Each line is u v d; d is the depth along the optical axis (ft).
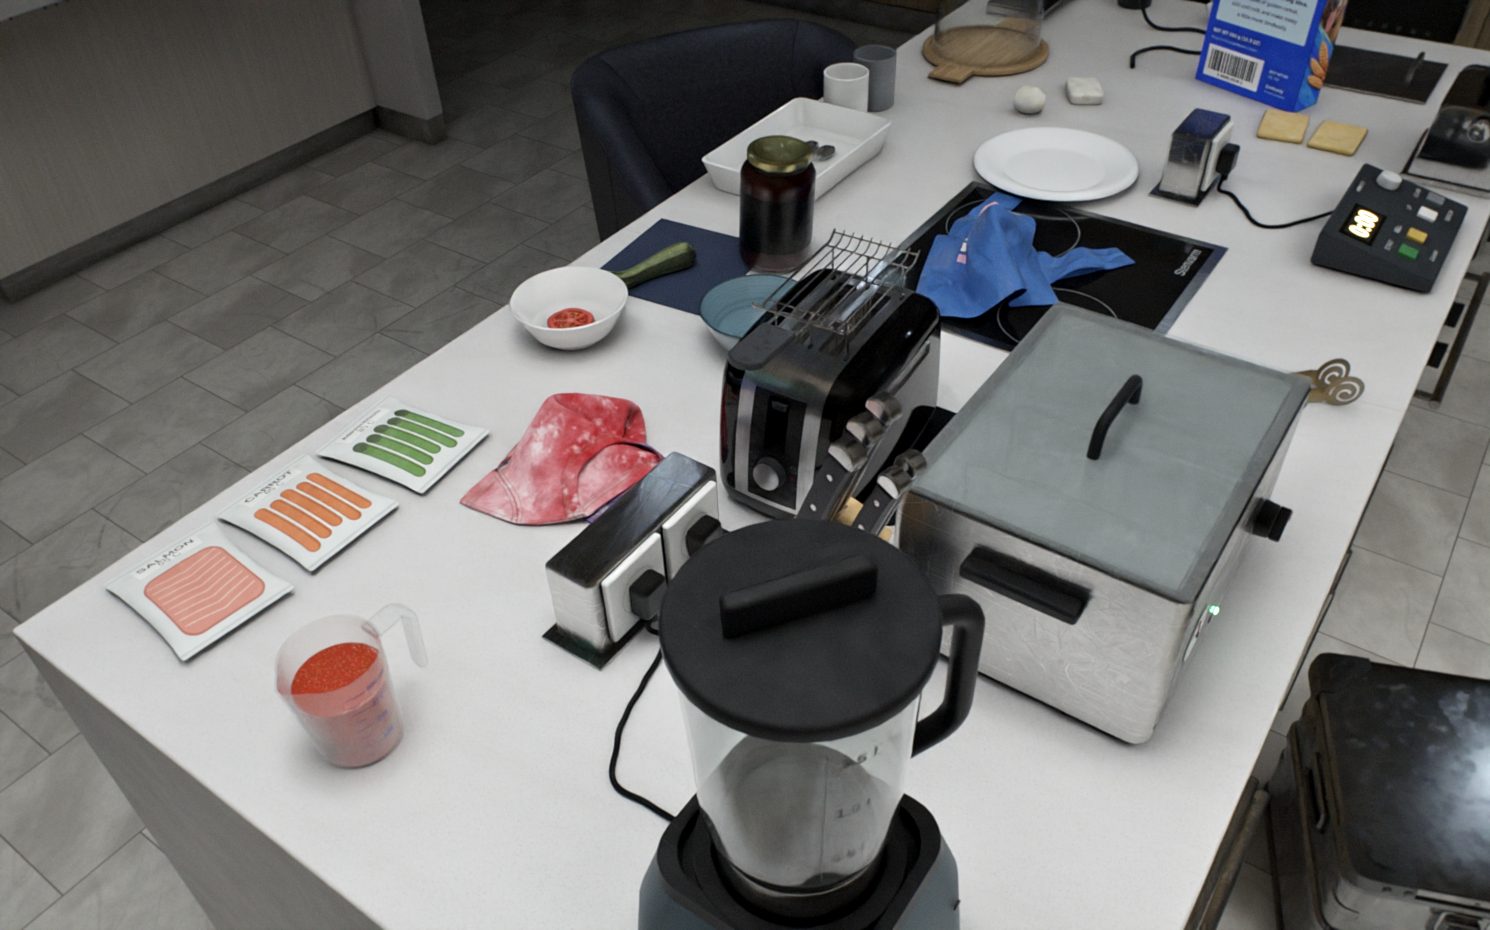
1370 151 6.262
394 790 3.368
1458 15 10.827
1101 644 3.187
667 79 9.250
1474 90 5.797
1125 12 8.009
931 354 4.157
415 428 4.575
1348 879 5.105
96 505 9.004
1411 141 6.336
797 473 3.927
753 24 9.575
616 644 3.748
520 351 5.084
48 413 9.958
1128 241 5.602
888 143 6.554
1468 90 5.819
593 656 3.713
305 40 12.917
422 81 13.338
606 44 16.196
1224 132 5.766
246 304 11.214
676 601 2.089
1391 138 6.373
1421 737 5.585
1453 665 7.335
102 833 6.752
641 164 8.212
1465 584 7.858
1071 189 6.010
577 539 3.654
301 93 13.119
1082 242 5.611
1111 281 5.331
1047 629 3.281
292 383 10.170
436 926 3.041
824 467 2.778
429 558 4.105
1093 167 6.191
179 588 3.940
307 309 11.104
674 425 4.640
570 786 3.357
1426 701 5.746
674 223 5.901
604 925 3.026
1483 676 7.261
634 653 3.734
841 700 1.904
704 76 9.341
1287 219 5.730
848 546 2.179
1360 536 8.246
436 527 4.228
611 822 3.261
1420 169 5.920
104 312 11.196
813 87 9.518
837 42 9.430
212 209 12.776
